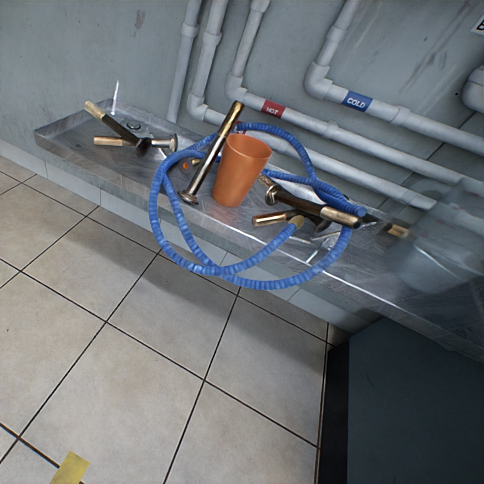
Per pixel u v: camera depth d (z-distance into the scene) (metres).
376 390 0.558
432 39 0.397
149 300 0.805
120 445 0.569
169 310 0.797
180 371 0.690
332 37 0.408
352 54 0.444
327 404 0.689
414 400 0.469
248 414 0.655
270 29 0.470
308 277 0.370
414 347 0.522
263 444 0.620
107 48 0.615
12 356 0.639
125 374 0.660
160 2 0.516
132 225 0.994
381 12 0.402
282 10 0.448
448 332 0.353
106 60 0.634
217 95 0.574
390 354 0.570
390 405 0.509
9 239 0.851
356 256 0.451
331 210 0.392
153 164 0.514
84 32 0.616
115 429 0.585
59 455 0.540
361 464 0.506
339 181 0.572
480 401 0.377
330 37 0.410
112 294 0.795
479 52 0.385
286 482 0.582
